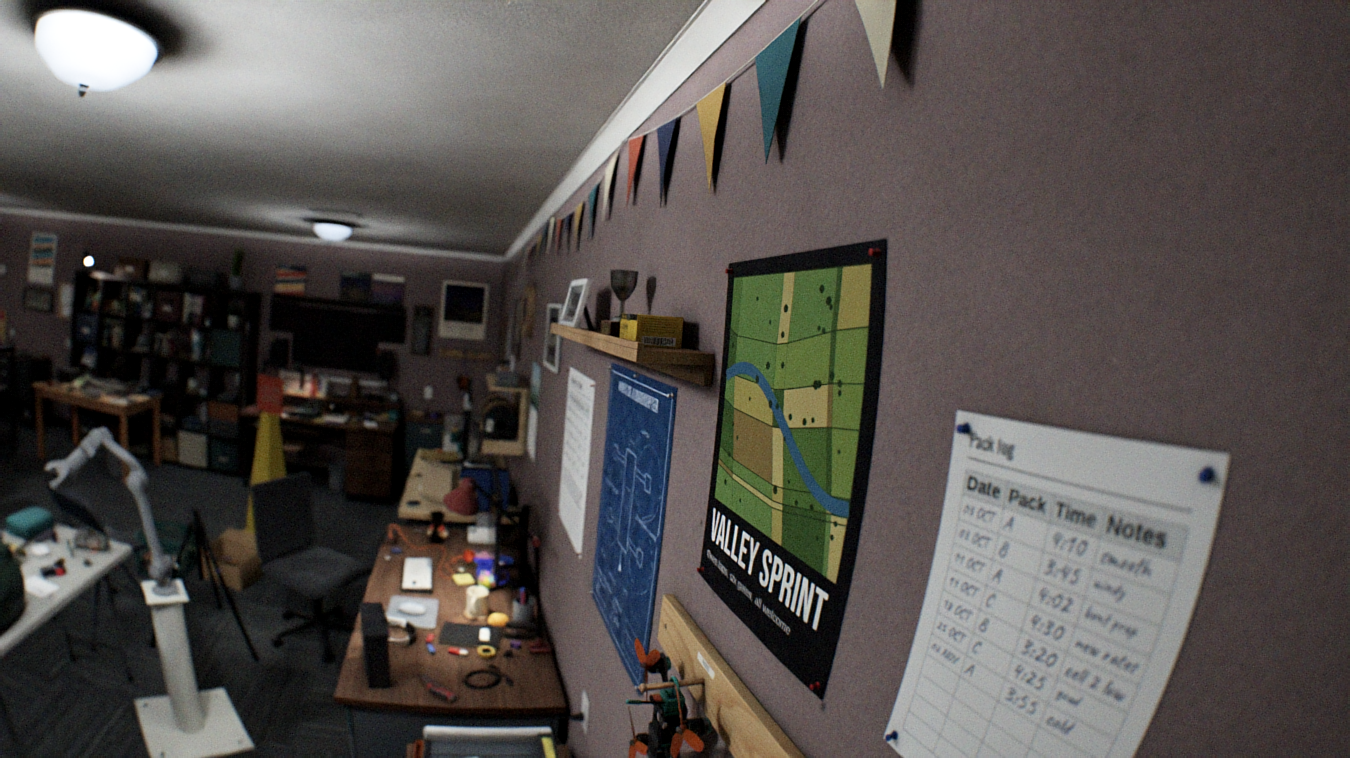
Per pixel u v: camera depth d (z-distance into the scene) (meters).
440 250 5.728
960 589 0.328
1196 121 0.195
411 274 5.699
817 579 0.505
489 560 2.249
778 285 0.671
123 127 1.638
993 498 0.322
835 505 0.503
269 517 2.575
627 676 1.008
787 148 0.677
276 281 5.365
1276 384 0.139
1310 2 0.108
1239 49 0.160
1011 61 0.339
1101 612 0.210
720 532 0.732
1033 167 0.322
